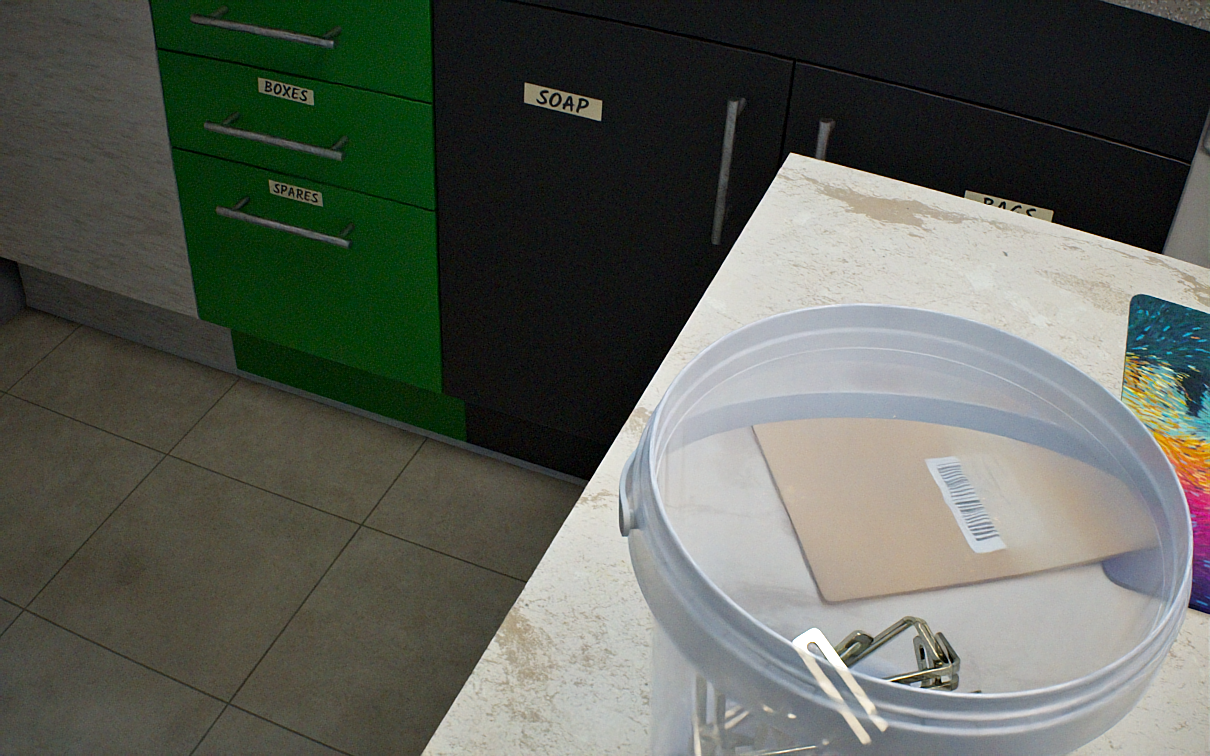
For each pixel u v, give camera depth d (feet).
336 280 5.268
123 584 5.134
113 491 5.555
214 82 4.859
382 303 5.246
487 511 5.604
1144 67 3.465
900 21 3.690
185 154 5.159
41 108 5.328
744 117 4.097
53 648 4.840
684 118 4.185
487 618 5.130
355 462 5.800
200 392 6.121
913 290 2.787
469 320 5.117
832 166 3.206
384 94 4.597
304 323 5.505
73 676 4.742
